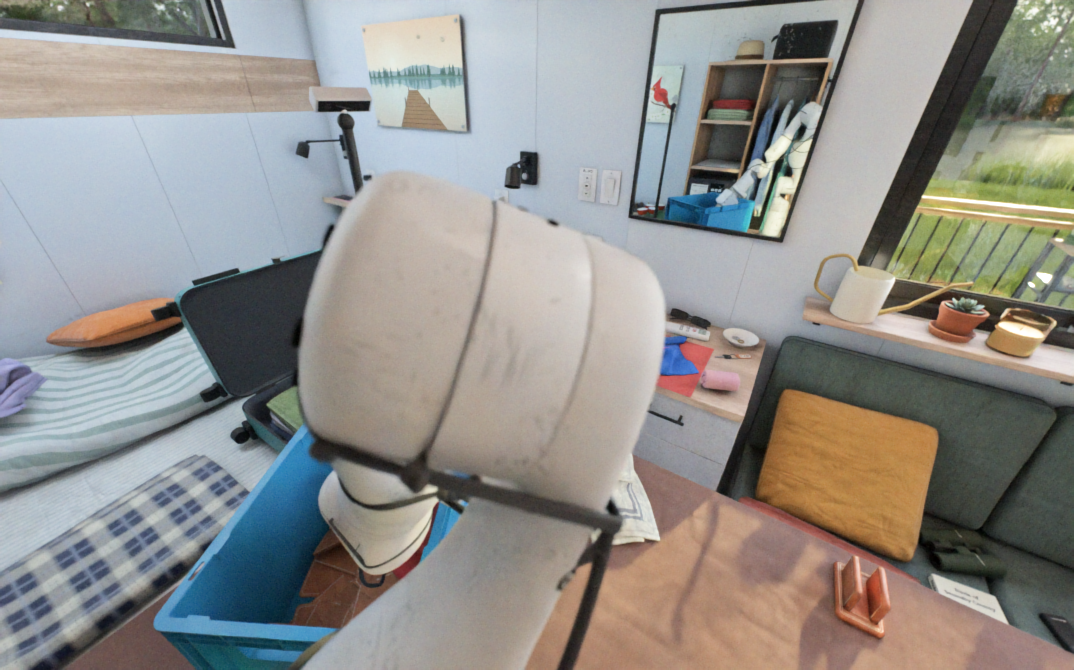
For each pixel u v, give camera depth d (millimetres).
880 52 931
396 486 215
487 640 131
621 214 1439
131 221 1595
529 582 127
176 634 454
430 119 1711
